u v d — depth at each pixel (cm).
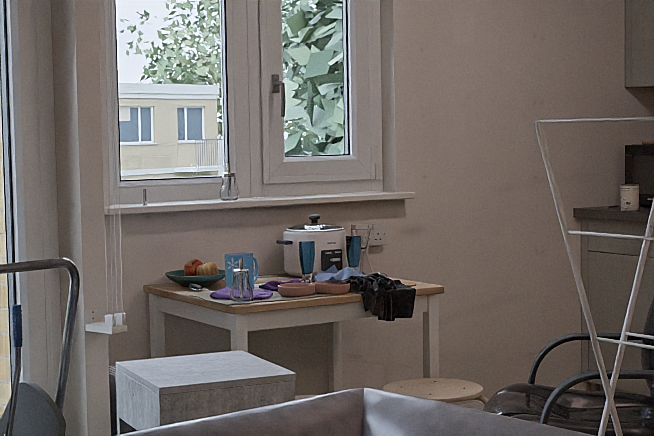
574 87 554.9
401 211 511.2
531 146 544.1
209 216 467.3
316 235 457.2
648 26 555.3
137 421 309.9
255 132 485.5
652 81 555.0
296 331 488.9
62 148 368.4
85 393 369.1
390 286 424.8
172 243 460.3
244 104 482.5
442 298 524.0
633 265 534.4
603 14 561.4
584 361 562.7
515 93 538.2
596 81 561.3
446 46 518.5
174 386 294.3
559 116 551.3
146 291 449.4
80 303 367.9
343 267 464.2
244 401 301.7
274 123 487.4
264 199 472.2
